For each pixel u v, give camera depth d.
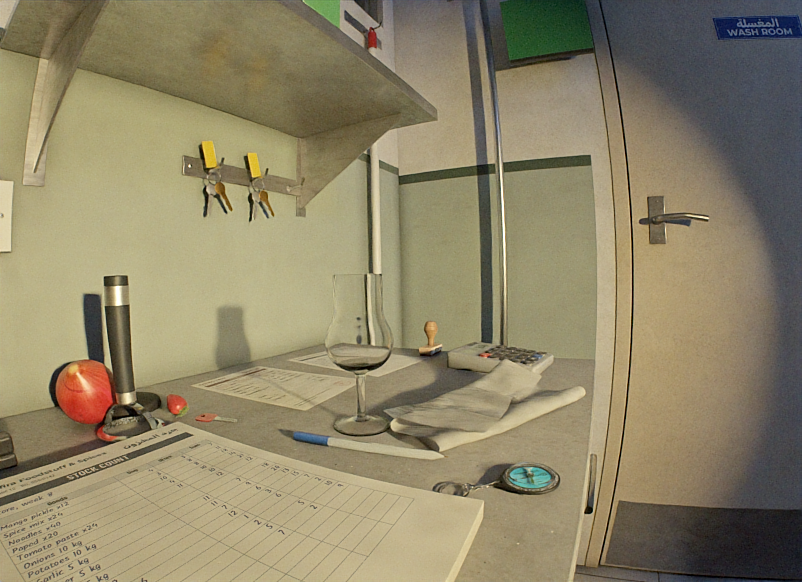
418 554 0.174
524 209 1.016
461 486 0.264
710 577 0.758
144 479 0.235
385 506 0.221
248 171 0.687
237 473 0.258
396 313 1.192
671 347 0.840
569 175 0.948
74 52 0.296
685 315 0.820
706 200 0.775
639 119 0.841
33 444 0.284
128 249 0.497
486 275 1.081
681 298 0.824
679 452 0.827
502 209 0.986
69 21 0.304
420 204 1.169
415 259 1.188
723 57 0.703
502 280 0.997
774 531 0.670
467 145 1.084
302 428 0.384
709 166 0.763
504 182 1.038
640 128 0.843
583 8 0.813
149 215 0.524
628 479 0.895
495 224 1.059
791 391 0.674
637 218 0.869
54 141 0.390
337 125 0.744
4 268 0.347
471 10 1.036
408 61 1.157
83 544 0.155
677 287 0.828
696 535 0.787
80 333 0.435
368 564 0.167
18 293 0.363
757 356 0.724
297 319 0.816
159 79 0.481
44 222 0.389
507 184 1.034
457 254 1.121
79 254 0.433
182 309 0.579
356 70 0.522
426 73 1.130
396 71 1.181
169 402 0.392
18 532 0.149
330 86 0.571
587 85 0.899
